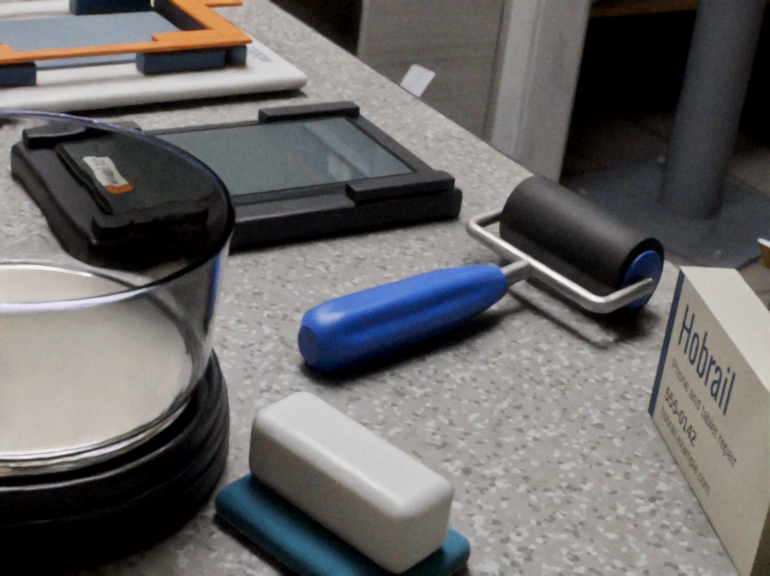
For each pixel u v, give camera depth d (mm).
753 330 416
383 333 467
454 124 688
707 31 2932
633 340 515
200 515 390
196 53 672
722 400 414
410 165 593
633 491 429
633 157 3408
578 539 404
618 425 462
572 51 2787
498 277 508
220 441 400
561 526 408
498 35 2818
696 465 431
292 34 778
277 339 481
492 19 2787
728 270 451
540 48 2733
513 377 480
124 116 640
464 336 501
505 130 2818
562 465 436
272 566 375
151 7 753
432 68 2750
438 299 485
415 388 465
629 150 3446
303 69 729
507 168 647
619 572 393
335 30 3246
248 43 684
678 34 3815
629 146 3471
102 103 632
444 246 564
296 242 549
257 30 776
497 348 496
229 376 456
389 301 472
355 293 472
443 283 488
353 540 366
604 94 3797
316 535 374
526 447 442
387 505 356
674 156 3064
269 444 380
